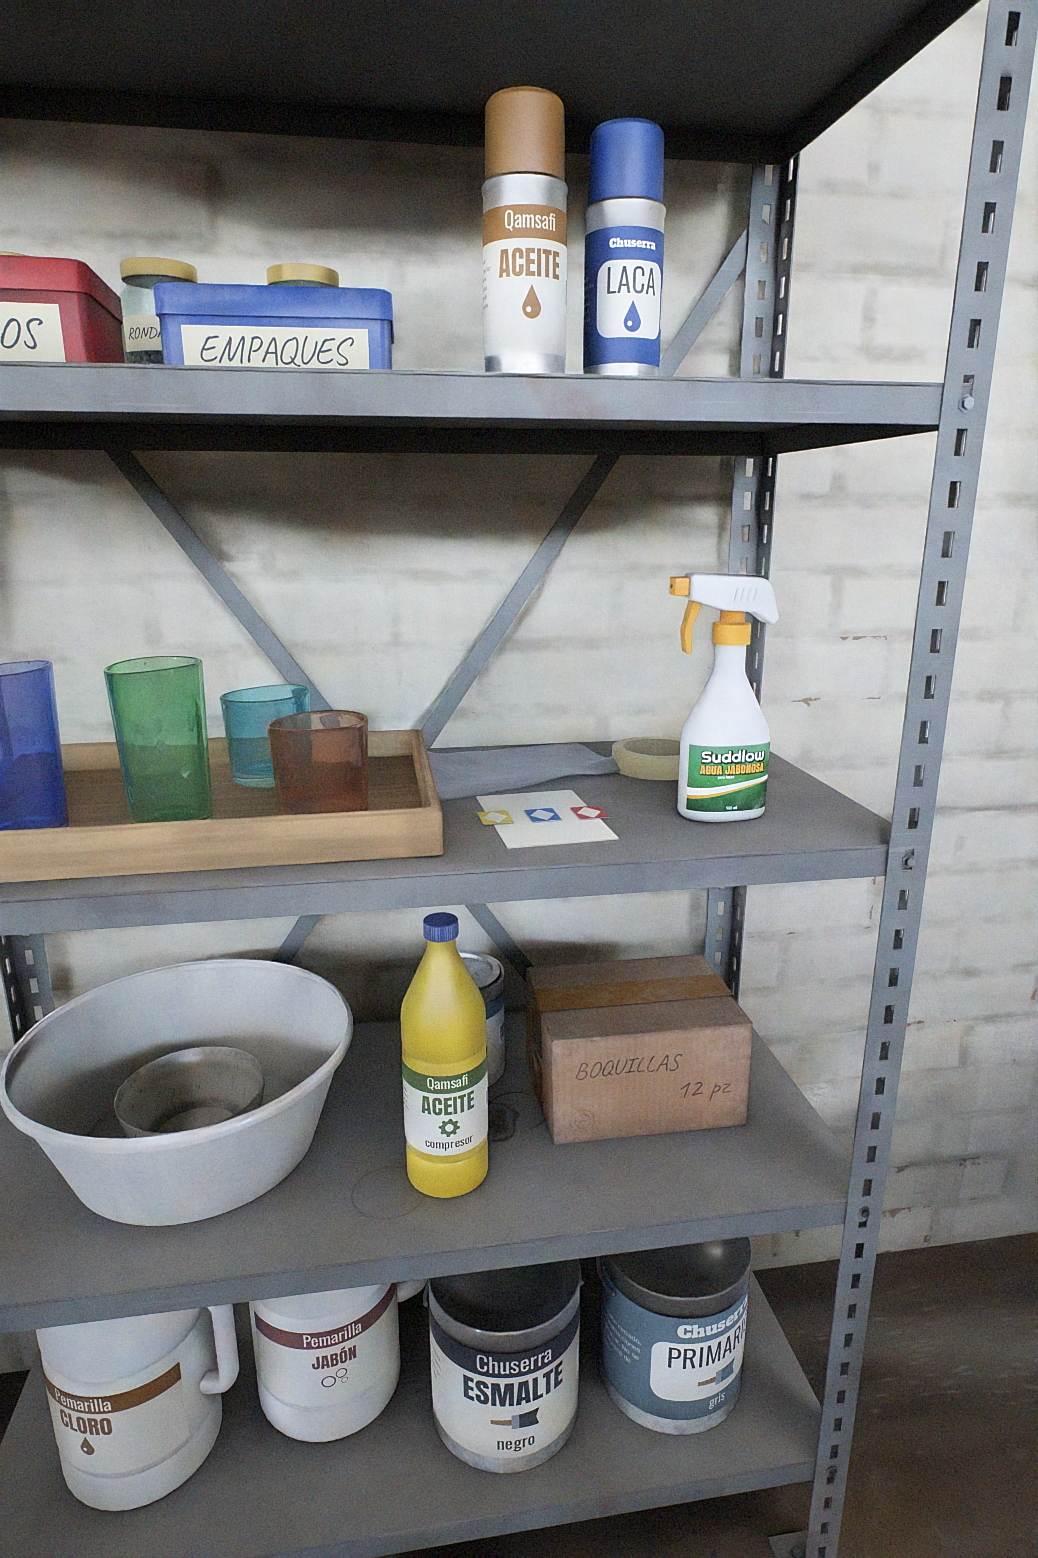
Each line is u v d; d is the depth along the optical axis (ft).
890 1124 2.863
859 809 2.897
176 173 3.052
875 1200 2.939
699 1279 3.251
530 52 2.647
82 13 2.439
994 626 4.016
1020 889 4.411
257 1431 3.346
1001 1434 3.975
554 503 3.568
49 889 2.285
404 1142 3.198
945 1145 4.781
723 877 2.535
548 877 2.449
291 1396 3.229
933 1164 4.827
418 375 2.056
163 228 3.096
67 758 3.177
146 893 2.286
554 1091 3.117
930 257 3.523
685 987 3.388
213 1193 2.789
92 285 2.183
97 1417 2.935
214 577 3.362
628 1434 3.334
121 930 3.760
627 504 3.613
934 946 4.422
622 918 4.105
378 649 3.616
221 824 2.376
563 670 3.742
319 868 2.419
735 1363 3.353
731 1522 3.629
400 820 2.447
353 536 3.468
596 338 2.471
